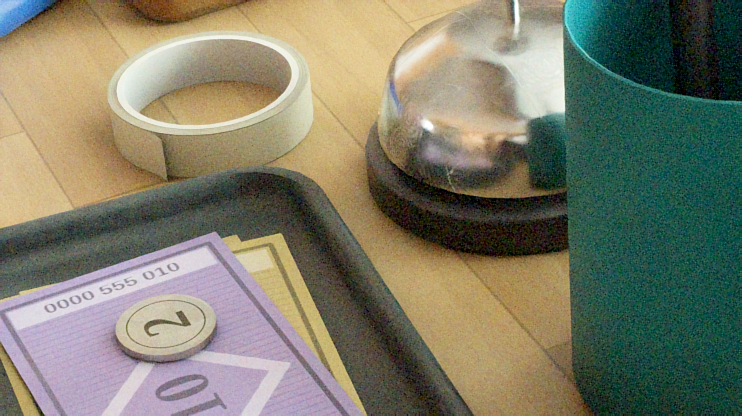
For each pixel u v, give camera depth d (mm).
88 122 659
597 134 469
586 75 465
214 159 622
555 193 570
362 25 690
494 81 569
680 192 459
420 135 577
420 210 581
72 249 591
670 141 453
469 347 547
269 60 658
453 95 572
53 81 682
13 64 694
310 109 641
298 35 690
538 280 568
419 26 686
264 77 664
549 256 576
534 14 585
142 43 696
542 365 538
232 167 624
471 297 565
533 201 573
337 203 608
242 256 581
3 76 688
